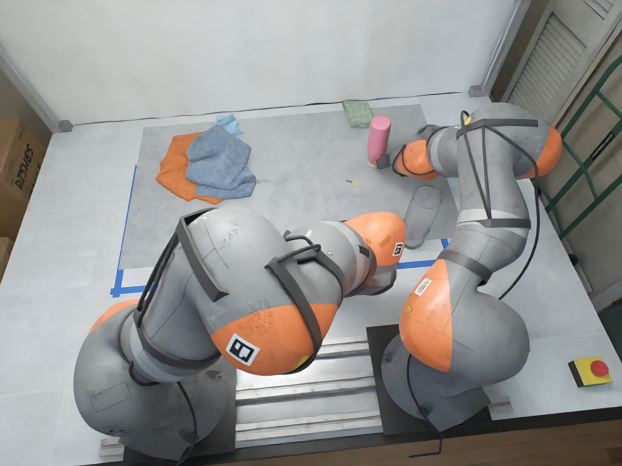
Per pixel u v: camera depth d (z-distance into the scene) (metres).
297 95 1.665
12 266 1.330
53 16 1.298
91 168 1.552
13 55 1.398
